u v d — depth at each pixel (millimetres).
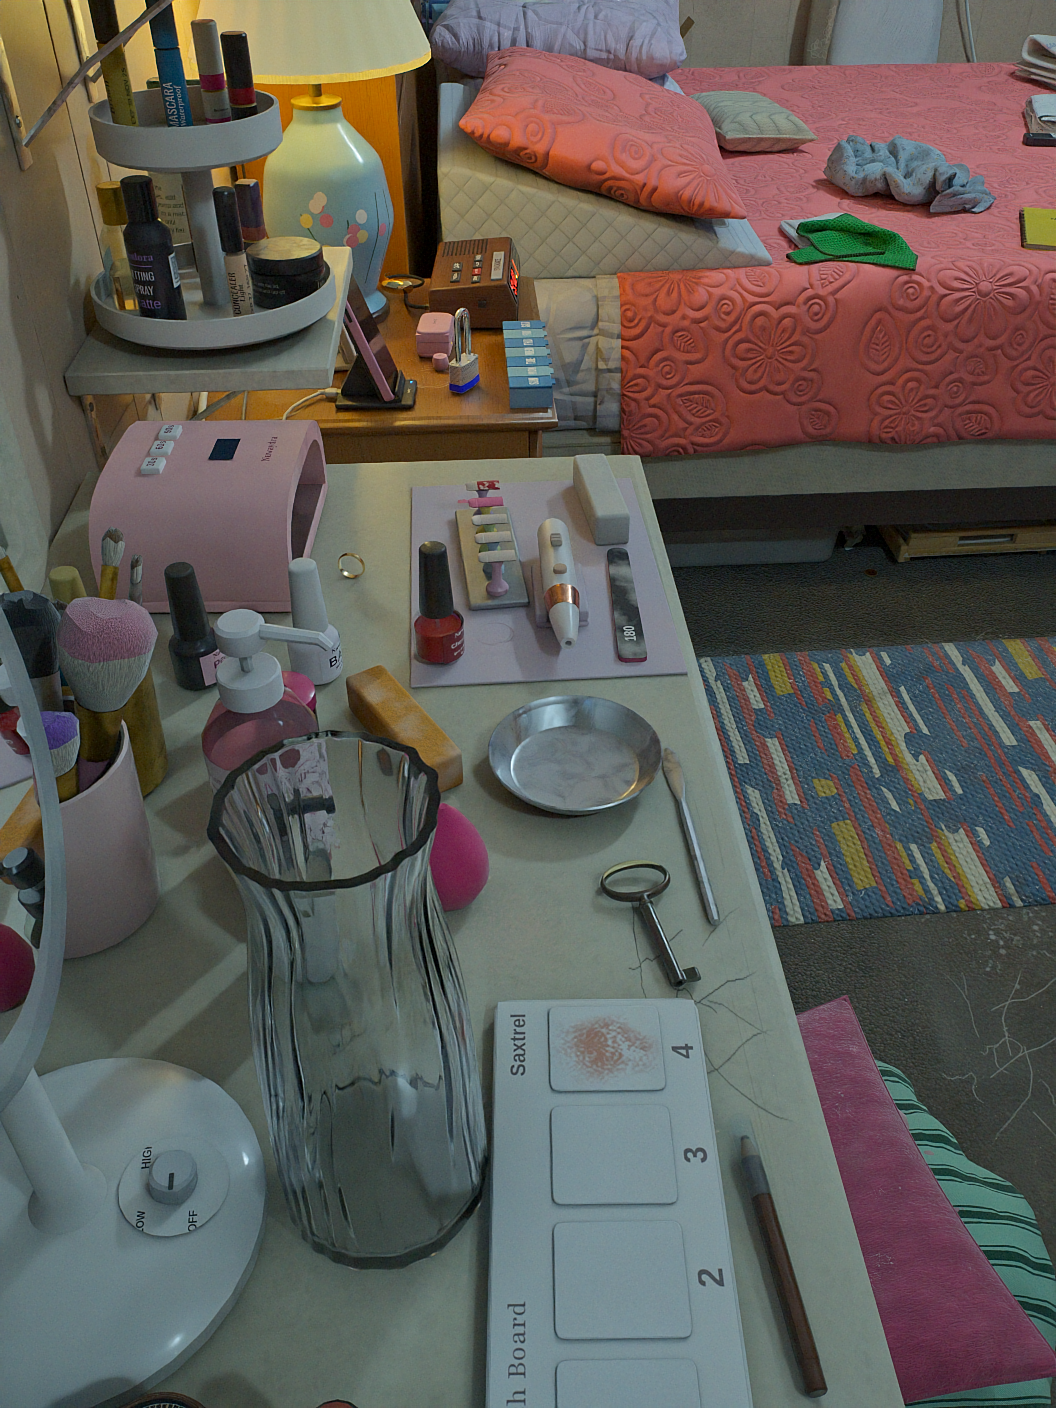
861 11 3091
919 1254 706
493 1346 412
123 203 920
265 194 1421
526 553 832
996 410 1902
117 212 921
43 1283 414
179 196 1046
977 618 2083
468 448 1339
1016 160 2309
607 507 833
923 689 1919
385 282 1583
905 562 2228
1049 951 1505
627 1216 448
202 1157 453
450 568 817
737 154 2348
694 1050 505
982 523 2269
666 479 1977
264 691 529
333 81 1257
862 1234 717
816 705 1888
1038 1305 751
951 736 1828
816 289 1781
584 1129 475
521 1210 450
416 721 651
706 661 1980
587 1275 429
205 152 853
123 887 546
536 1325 417
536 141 1679
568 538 806
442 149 1765
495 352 1446
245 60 863
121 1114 467
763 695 1908
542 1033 512
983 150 2367
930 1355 666
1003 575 2192
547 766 656
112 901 544
